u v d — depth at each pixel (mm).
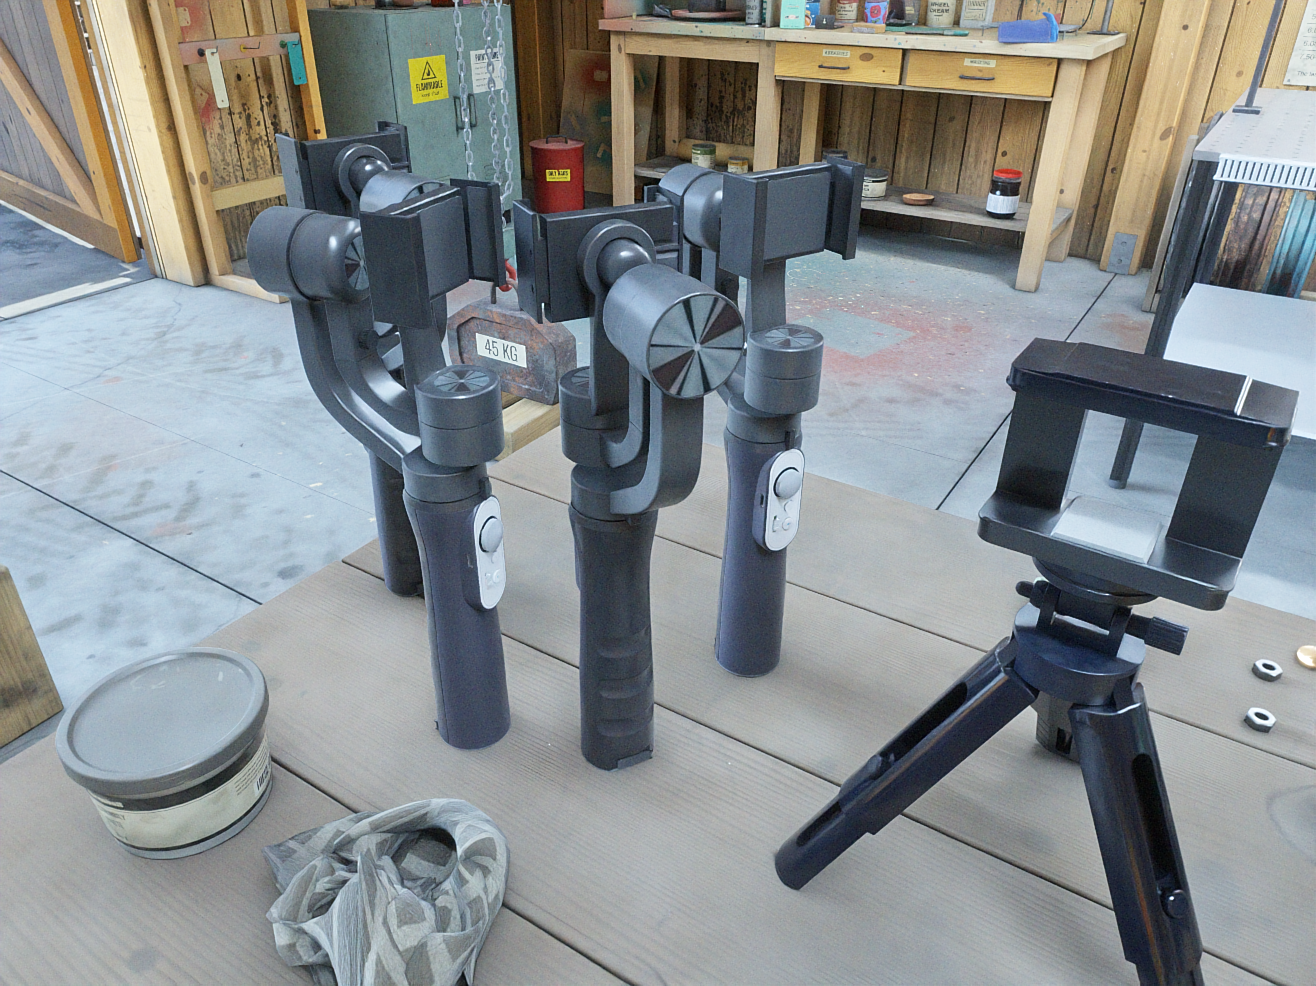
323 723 539
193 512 2268
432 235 399
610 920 432
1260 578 2044
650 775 506
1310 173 1866
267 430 2641
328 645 598
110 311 3466
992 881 450
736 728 536
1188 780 504
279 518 2245
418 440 463
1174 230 3227
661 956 417
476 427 422
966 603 637
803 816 483
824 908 437
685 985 405
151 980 407
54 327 3324
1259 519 2250
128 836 450
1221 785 501
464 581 467
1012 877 452
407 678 572
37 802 490
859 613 627
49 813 484
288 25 3917
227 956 416
